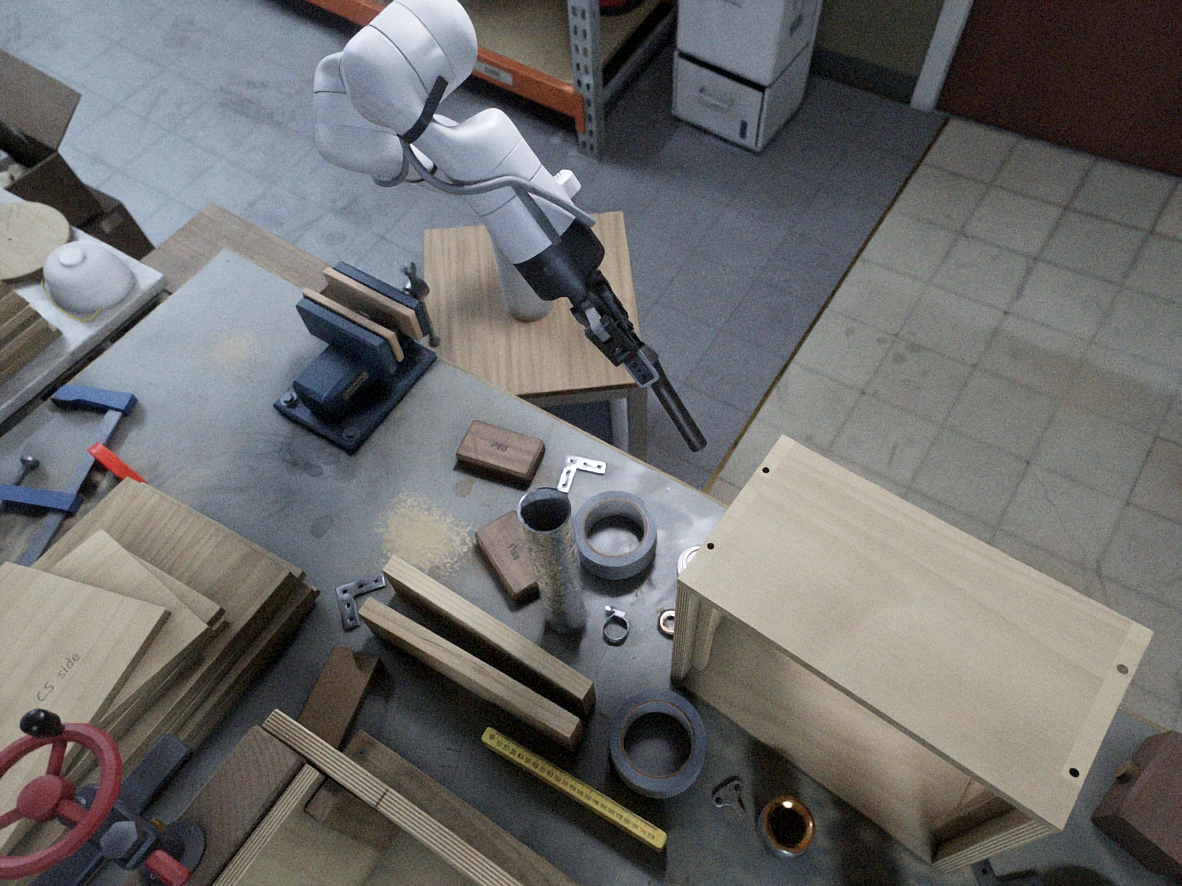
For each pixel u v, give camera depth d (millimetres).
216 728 1094
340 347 1280
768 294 2421
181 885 642
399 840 990
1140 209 2491
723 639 1101
